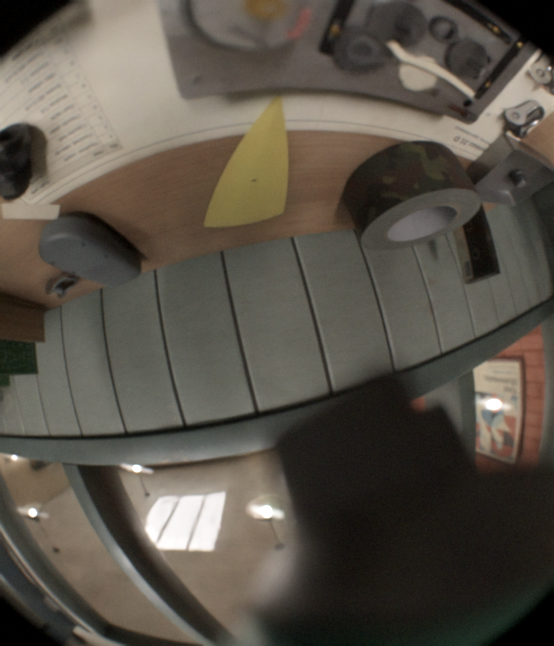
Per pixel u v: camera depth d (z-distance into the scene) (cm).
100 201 12.2
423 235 21.2
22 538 21.0
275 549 157.4
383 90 6.3
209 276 30.1
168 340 28.9
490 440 83.4
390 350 30.8
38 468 205.6
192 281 29.9
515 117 5.4
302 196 19.7
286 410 28.3
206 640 19.1
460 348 30.9
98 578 85.0
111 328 28.5
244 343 29.5
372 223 16.8
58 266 13.2
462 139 10.9
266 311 30.1
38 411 25.7
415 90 5.9
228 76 5.3
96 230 13.2
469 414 29.6
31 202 8.2
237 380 29.0
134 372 28.2
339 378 29.8
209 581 115.4
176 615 20.8
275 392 29.1
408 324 31.1
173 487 309.3
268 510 163.2
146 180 12.4
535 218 39.3
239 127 10.4
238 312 29.9
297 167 15.4
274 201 19.1
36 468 201.2
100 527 23.4
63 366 27.2
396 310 31.2
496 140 9.5
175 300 29.5
